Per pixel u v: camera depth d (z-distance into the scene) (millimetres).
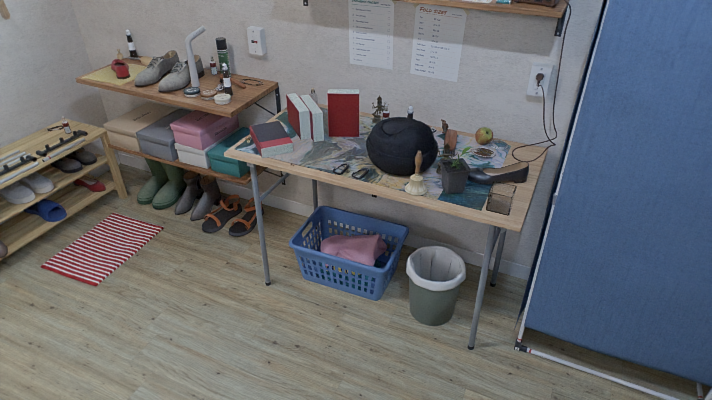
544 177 2252
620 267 1798
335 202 2861
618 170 1628
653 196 1623
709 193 1549
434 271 2374
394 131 1922
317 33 2365
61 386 2077
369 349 2216
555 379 2094
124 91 2530
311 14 2329
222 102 2367
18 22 2704
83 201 2982
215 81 2604
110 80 2608
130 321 2353
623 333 1927
